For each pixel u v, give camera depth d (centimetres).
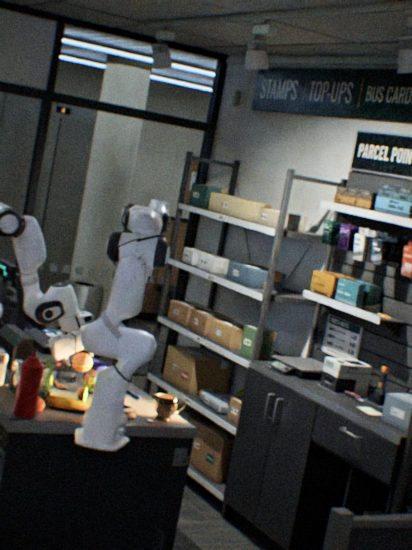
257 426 542.6
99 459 374.1
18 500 362.4
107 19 620.9
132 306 344.8
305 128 610.1
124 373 347.3
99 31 657.9
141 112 680.5
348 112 566.5
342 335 551.6
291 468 511.1
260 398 543.0
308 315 586.5
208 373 632.0
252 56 482.5
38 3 614.1
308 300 571.4
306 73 607.8
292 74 621.2
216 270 620.8
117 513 381.6
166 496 389.9
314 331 573.3
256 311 635.9
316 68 599.1
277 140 636.1
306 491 503.7
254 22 486.5
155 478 386.3
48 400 380.8
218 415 588.6
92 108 664.6
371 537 301.5
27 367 358.3
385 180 534.8
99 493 376.6
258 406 543.8
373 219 540.1
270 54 651.2
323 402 494.1
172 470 389.1
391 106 533.8
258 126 658.0
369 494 481.3
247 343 573.2
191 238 714.4
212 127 706.3
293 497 506.9
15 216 361.0
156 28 623.6
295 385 516.3
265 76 648.8
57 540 372.3
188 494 597.2
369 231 525.8
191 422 619.2
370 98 550.3
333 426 484.8
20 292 488.5
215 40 630.3
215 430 601.5
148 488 385.7
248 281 579.0
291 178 548.5
